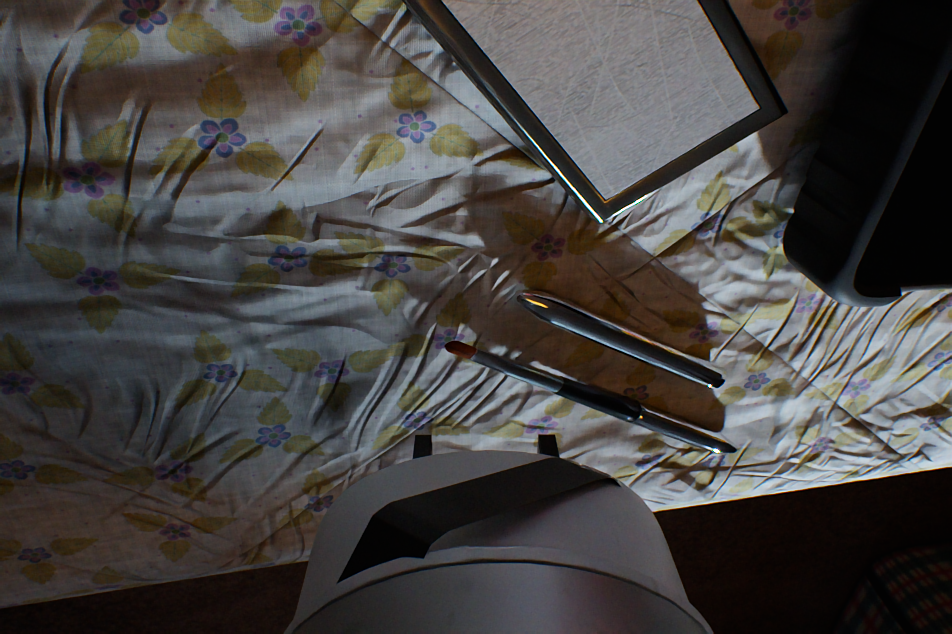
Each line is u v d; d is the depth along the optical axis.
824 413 0.352
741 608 1.600
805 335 0.319
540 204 0.255
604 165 0.236
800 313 0.310
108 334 0.255
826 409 0.351
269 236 0.242
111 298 0.248
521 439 0.323
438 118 0.230
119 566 0.321
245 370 0.275
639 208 0.264
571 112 0.223
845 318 0.317
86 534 0.306
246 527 0.323
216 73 0.209
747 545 1.456
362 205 0.242
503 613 0.120
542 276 0.274
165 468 0.293
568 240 0.266
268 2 0.201
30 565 0.310
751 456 0.361
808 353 0.326
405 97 0.224
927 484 1.454
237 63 0.208
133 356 0.263
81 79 0.204
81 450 0.280
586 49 0.213
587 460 0.340
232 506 0.313
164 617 1.233
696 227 0.274
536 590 0.125
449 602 0.123
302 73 0.213
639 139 0.233
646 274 0.283
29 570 0.311
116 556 0.317
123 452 0.284
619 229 0.268
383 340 0.277
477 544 0.152
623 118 0.228
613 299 0.287
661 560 0.164
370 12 0.207
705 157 0.241
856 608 1.630
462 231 0.255
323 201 0.238
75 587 0.326
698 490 0.371
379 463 0.316
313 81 0.215
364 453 0.311
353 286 0.260
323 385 0.284
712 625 1.619
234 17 0.201
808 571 1.563
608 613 0.124
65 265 0.237
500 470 0.175
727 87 0.228
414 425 0.306
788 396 0.340
